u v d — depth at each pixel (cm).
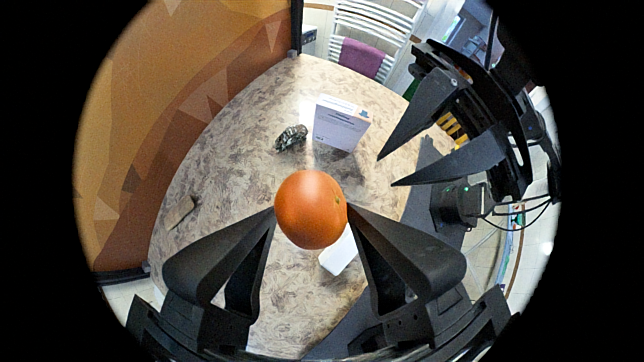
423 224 32.6
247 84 46.0
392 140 7.3
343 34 64.8
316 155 40.1
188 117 30.2
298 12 30.4
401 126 6.9
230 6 13.2
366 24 46.4
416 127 6.7
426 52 5.9
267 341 22.6
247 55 35.1
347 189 38.2
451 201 28.7
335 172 39.2
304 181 7.5
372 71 75.3
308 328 26.0
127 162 13.3
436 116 8.2
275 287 29.5
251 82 47.0
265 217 7.4
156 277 21.3
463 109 7.2
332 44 70.8
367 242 7.1
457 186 29.0
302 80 48.6
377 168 40.8
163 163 27.6
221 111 42.1
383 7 30.5
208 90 31.6
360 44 61.3
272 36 36.5
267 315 26.4
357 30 57.5
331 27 58.1
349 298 30.0
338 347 20.6
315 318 27.4
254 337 22.6
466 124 6.6
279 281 30.1
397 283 5.1
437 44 5.1
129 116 9.7
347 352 19.7
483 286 34.0
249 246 5.4
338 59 81.8
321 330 26.0
